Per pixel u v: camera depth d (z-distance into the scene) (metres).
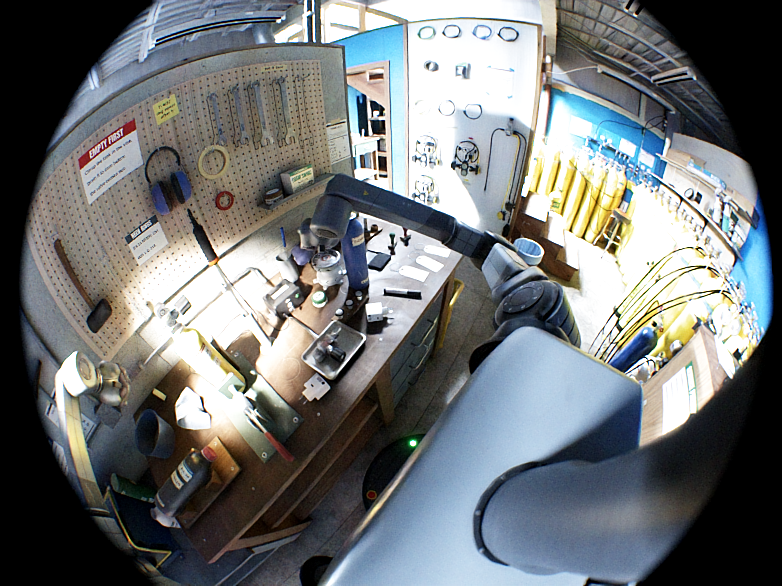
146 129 0.247
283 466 0.432
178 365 0.600
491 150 1.755
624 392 0.115
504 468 0.100
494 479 0.096
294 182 0.734
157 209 0.366
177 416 0.420
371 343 0.701
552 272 2.238
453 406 0.136
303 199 0.894
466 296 2.041
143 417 0.362
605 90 1.517
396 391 1.142
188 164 0.430
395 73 1.645
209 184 0.526
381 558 0.066
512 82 1.219
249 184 0.655
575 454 0.095
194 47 0.848
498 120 1.530
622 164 2.035
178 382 0.552
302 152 0.777
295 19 1.207
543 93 2.173
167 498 0.207
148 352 0.486
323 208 0.436
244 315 0.578
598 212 2.431
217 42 1.051
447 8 1.800
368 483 0.850
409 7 2.000
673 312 0.802
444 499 0.091
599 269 2.327
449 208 2.413
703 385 0.183
